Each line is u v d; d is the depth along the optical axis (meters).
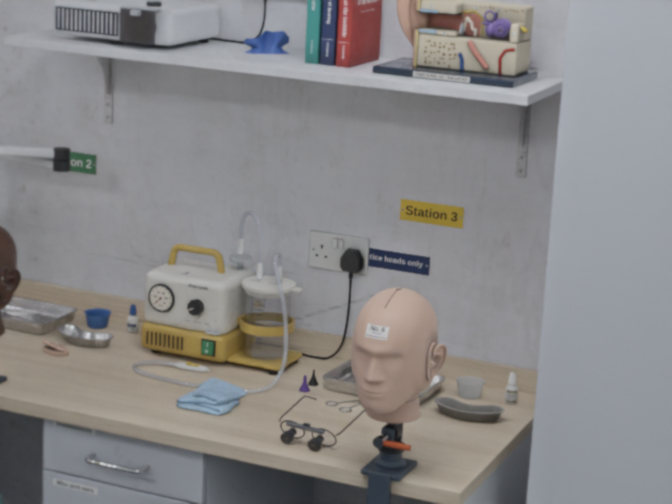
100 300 3.941
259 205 3.749
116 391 3.425
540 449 3.078
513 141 3.470
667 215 2.885
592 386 3.010
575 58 2.891
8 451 4.194
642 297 2.935
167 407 3.346
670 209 2.880
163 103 3.793
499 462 3.205
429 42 3.302
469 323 3.601
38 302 3.926
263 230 3.758
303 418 3.324
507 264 3.535
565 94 2.912
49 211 3.985
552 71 3.403
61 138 3.926
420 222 3.594
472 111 3.493
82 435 3.351
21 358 3.601
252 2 3.646
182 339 3.618
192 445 3.200
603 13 2.854
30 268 4.044
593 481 3.049
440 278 3.606
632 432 2.997
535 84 3.270
